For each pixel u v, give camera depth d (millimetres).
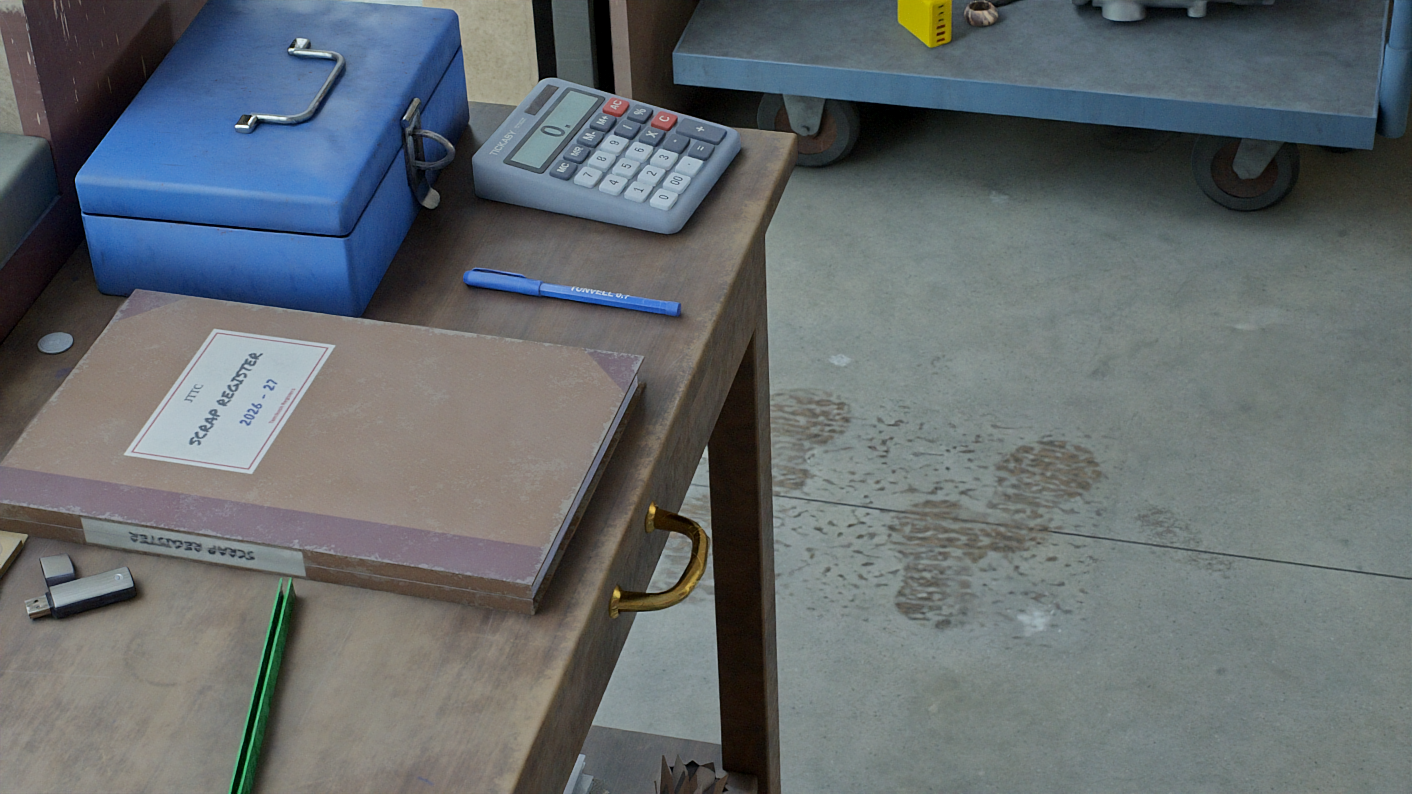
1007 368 2894
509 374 1592
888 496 2725
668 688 2508
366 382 1591
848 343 2942
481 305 1691
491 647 1431
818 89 3071
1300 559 2623
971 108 3035
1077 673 2504
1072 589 2599
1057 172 3209
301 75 1753
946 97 3035
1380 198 3137
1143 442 2781
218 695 1409
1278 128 2952
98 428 1564
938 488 2733
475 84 3138
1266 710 2455
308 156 1671
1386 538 2643
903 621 2571
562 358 1604
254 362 1612
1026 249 3078
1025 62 3044
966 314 2978
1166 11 3126
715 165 1791
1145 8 3095
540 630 1441
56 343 1671
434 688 1407
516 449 1533
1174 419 2811
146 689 1414
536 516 1484
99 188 1662
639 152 1790
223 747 1377
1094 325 2952
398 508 1494
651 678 2520
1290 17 3103
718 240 1740
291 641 1441
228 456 1538
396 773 1357
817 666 2525
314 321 1644
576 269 1719
